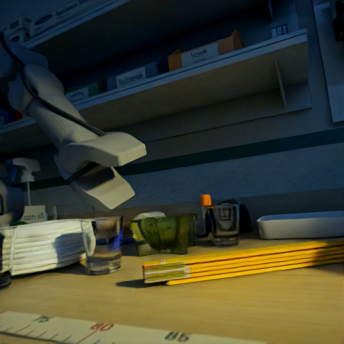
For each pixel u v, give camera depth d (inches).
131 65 31.20
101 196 17.37
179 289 9.08
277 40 17.70
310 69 23.66
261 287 8.52
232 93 24.25
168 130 28.63
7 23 32.58
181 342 5.54
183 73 20.46
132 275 11.55
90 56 30.83
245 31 25.77
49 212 36.08
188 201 27.75
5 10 43.02
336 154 22.42
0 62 19.20
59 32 26.50
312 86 23.51
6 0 43.07
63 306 8.50
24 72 17.85
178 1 23.68
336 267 9.91
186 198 27.86
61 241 13.76
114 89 23.19
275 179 24.32
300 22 24.25
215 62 19.43
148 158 30.10
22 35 31.27
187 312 7.13
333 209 21.67
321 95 23.17
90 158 16.00
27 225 17.72
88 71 33.96
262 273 10.03
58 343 6.07
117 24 25.90
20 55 19.01
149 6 23.95
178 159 28.52
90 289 10.07
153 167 29.75
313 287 8.09
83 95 25.12
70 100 25.81
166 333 5.98
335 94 22.24
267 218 21.34
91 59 31.46
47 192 36.47
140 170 30.44
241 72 20.33
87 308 8.12
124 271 12.42
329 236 15.91
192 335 5.78
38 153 36.91
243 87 23.15
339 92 22.13
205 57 20.17
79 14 27.25
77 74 34.58
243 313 6.74
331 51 22.56
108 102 23.65
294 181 23.64
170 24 26.62
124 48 29.91
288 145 24.03
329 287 7.96
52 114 17.61
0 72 19.29
